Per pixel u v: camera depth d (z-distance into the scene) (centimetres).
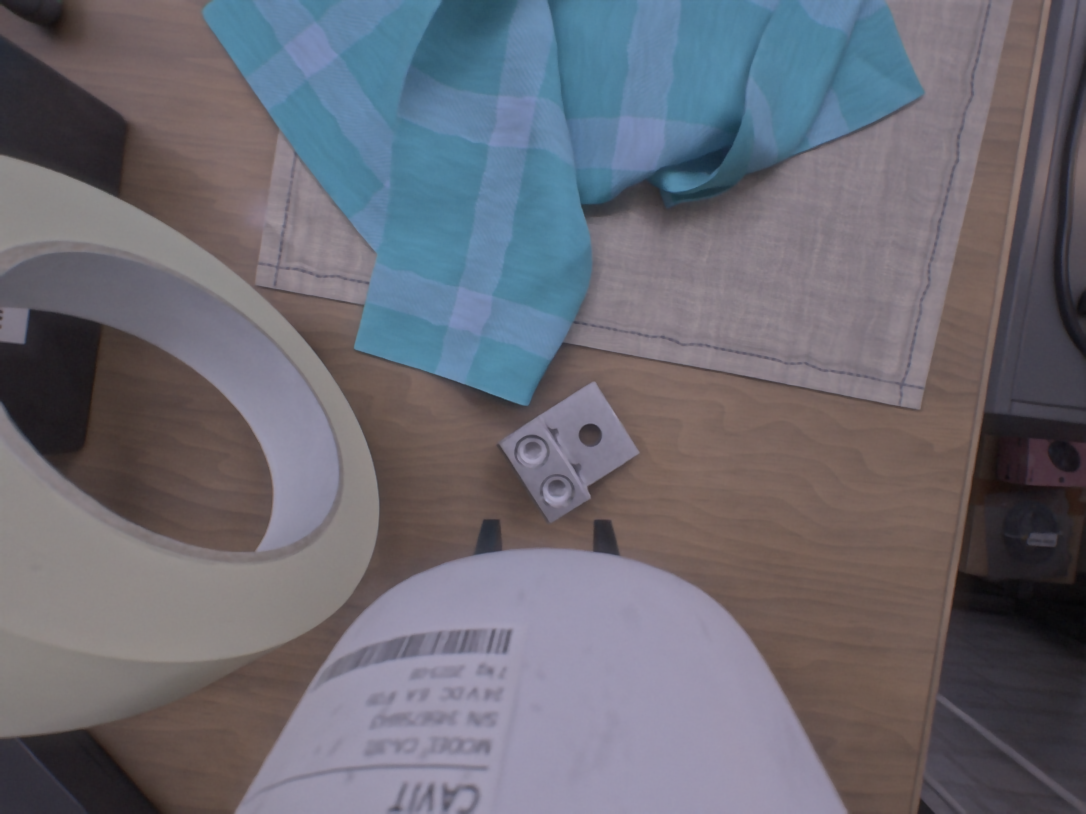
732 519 15.3
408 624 5.3
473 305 14.5
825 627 15.5
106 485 15.4
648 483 15.3
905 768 15.6
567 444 14.7
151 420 15.3
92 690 5.7
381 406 15.2
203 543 15.5
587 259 13.9
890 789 15.7
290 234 14.9
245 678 15.6
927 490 15.3
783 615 15.4
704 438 15.2
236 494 15.4
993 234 14.9
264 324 12.7
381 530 15.4
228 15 14.6
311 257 15.0
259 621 7.6
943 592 15.4
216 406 15.3
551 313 13.7
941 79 14.6
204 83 14.8
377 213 14.7
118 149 14.6
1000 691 55.8
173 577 6.6
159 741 15.7
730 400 15.2
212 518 15.4
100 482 15.4
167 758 15.8
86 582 5.5
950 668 60.0
